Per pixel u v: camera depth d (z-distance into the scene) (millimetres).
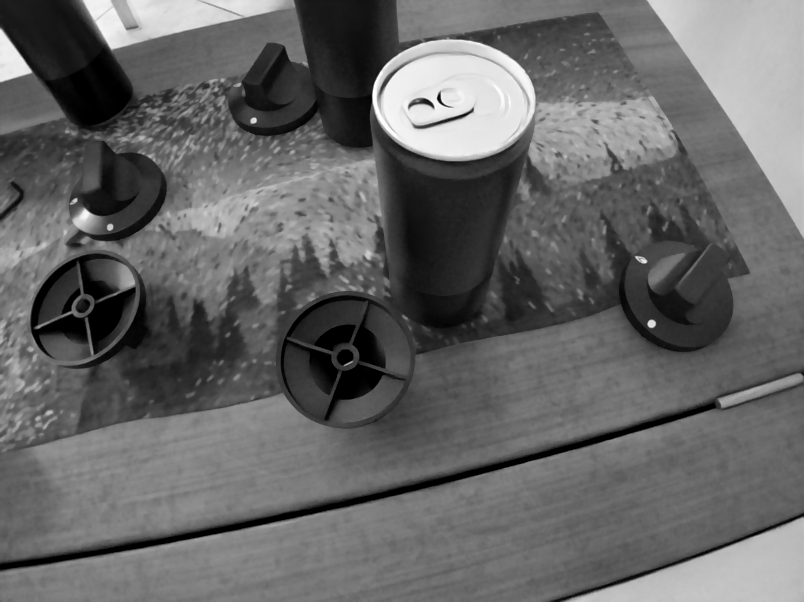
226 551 249
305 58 389
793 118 546
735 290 301
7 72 1066
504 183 172
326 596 240
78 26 301
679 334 279
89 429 274
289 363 256
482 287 257
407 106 163
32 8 270
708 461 261
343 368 248
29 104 383
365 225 324
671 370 282
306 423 275
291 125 353
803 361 281
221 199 331
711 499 253
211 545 250
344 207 326
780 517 247
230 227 323
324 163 343
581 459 264
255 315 300
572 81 372
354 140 334
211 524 255
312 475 264
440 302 252
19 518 254
